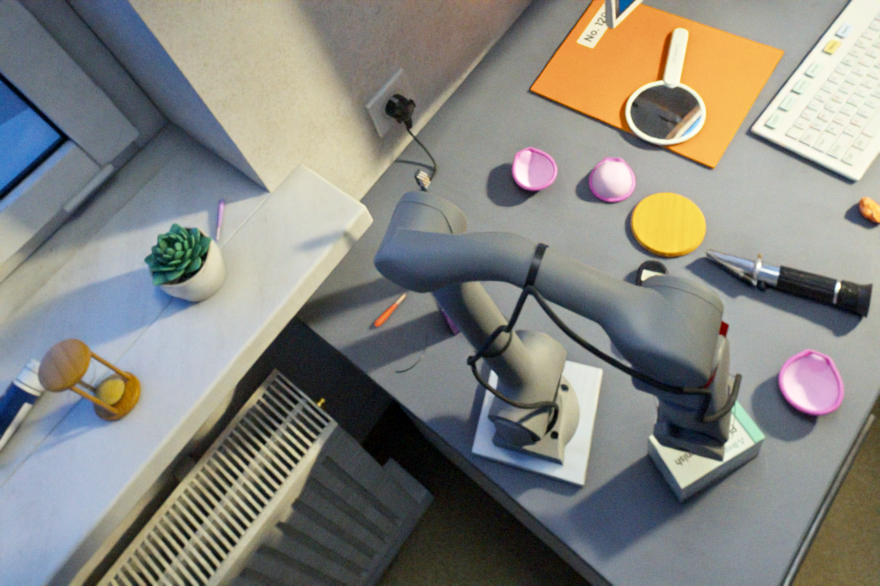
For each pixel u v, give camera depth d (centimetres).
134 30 94.5
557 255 70.8
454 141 138.5
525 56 145.1
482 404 114.2
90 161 117.9
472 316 84.4
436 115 142.2
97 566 125.2
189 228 109.1
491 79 144.0
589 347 69.2
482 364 117.1
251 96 105.8
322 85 115.8
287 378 143.5
